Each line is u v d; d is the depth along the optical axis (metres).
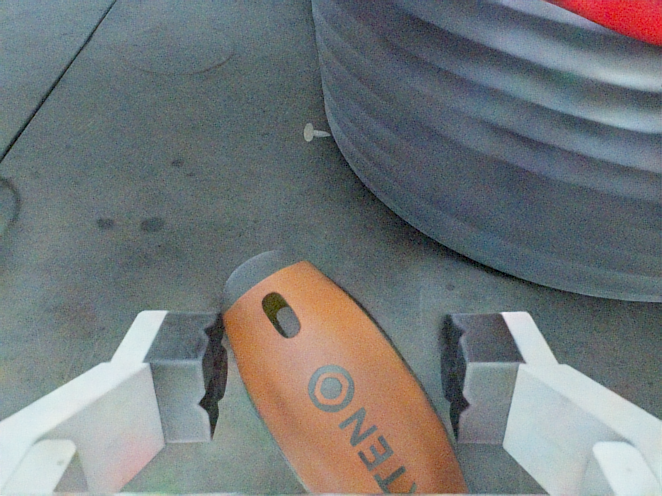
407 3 0.160
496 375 0.086
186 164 0.264
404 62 0.176
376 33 0.179
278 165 0.268
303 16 0.394
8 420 0.072
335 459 0.083
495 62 0.152
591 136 0.153
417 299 0.213
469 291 0.218
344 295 0.096
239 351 0.092
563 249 0.193
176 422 0.091
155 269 0.216
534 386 0.083
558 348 0.201
